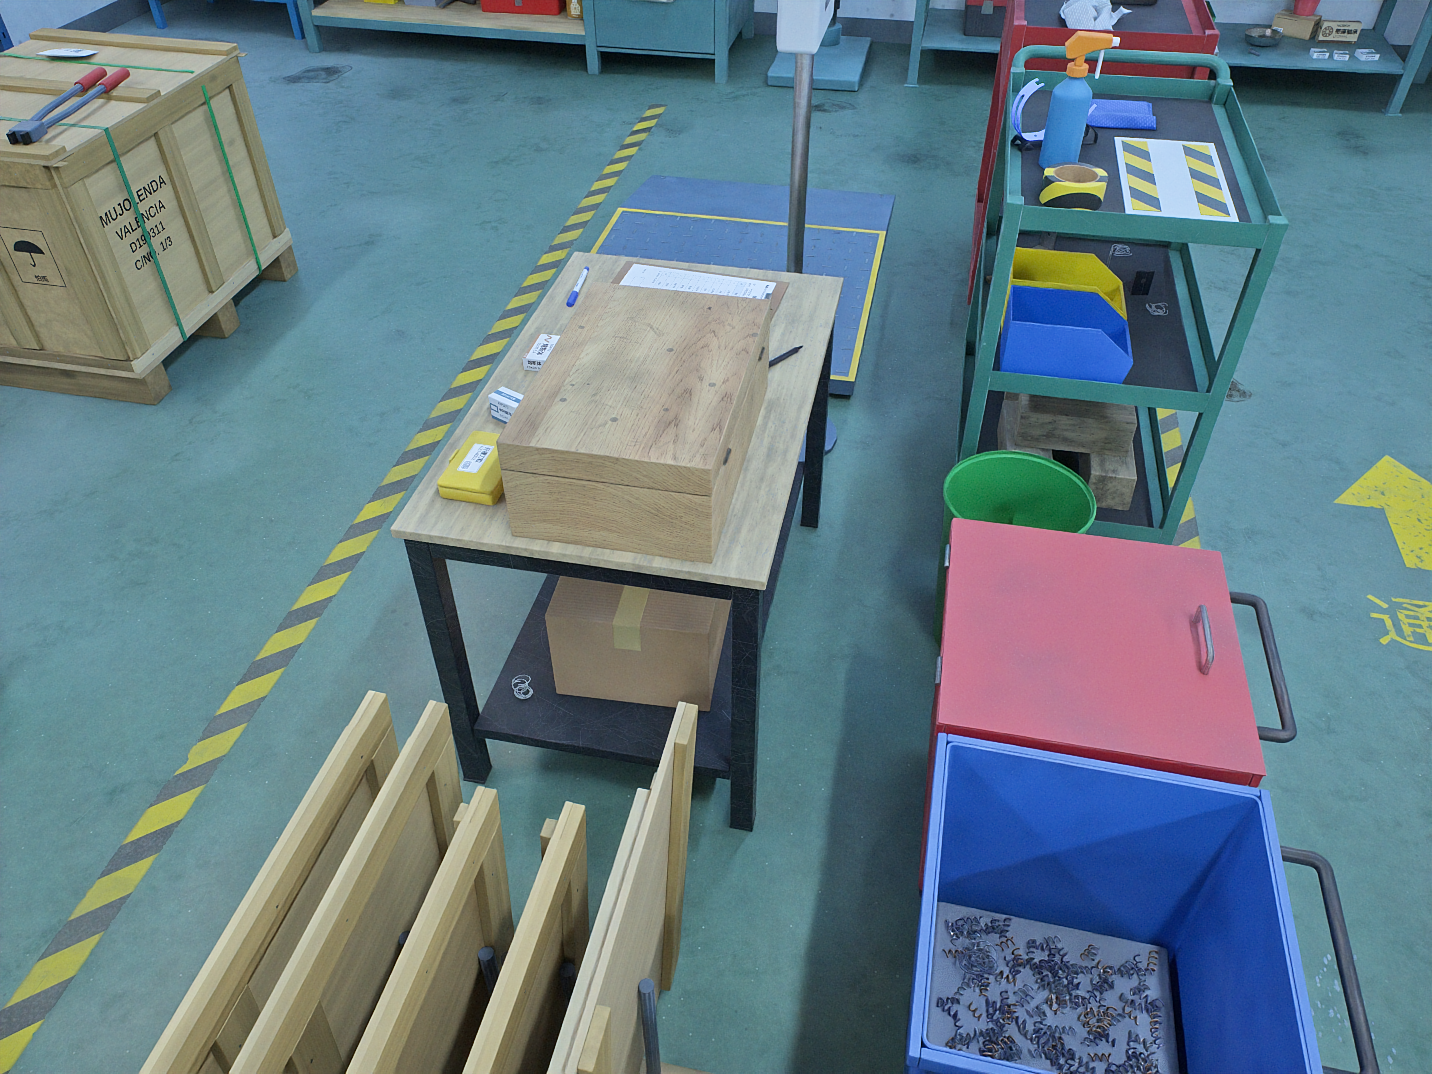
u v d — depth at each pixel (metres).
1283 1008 1.187
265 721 2.130
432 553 1.641
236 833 1.941
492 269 3.524
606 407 1.547
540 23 4.873
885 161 4.168
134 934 1.799
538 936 1.141
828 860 1.895
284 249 3.427
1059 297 2.210
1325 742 2.087
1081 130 2.068
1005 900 1.598
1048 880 1.547
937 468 2.730
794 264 2.501
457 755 2.066
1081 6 2.621
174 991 1.727
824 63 4.840
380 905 1.320
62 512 2.608
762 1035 1.669
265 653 2.263
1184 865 1.463
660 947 1.544
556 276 3.489
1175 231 1.887
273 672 2.224
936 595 2.234
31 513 2.606
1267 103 4.590
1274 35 4.651
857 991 1.721
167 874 1.881
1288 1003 1.177
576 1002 1.058
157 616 2.347
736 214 3.669
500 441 1.486
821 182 4.026
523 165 4.147
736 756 1.808
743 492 1.672
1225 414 2.902
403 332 3.230
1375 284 3.425
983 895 1.603
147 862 1.897
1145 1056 1.429
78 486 2.683
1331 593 2.392
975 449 2.255
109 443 2.815
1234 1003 1.324
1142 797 1.400
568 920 1.322
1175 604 1.603
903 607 2.361
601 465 1.474
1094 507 2.018
